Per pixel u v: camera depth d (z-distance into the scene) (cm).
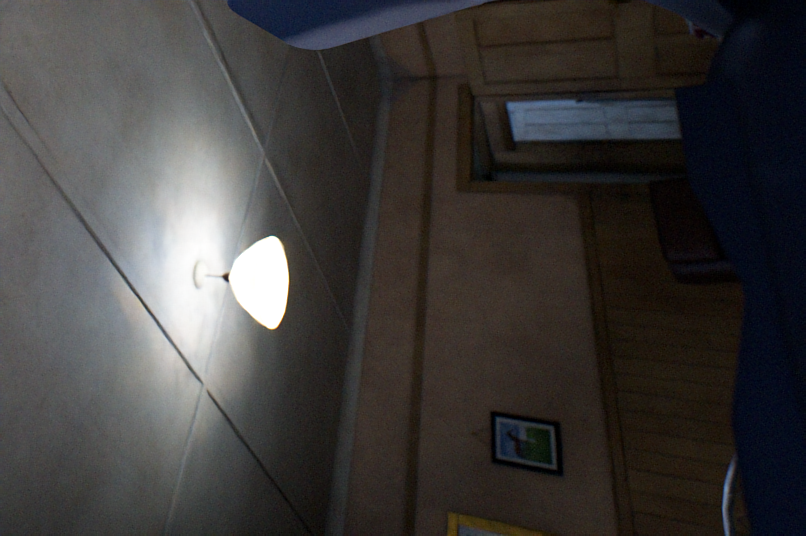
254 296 273.6
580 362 414.5
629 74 528.5
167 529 259.7
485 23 546.6
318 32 11.8
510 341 438.0
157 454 261.2
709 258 385.4
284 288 299.3
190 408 285.1
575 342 423.3
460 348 446.6
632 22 503.5
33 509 203.7
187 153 307.2
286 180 404.8
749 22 5.6
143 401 257.3
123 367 249.1
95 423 232.3
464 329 454.2
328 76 494.3
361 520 399.2
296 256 404.8
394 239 521.3
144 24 288.2
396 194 549.3
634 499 358.6
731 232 5.1
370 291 498.6
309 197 434.9
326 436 413.4
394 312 480.5
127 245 259.8
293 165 417.3
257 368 343.3
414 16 10.8
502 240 488.1
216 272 317.9
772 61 5.3
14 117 214.3
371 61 609.0
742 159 5.2
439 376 439.2
